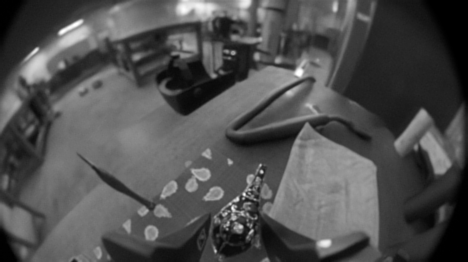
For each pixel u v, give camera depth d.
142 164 0.196
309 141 0.216
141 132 0.487
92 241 0.098
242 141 0.208
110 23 3.834
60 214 0.550
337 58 1.466
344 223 0.119
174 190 0.169
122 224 0.128
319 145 0.213
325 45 4.798
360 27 0.921
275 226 0.072
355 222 0.115
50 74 2.030
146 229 0.129
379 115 0.427
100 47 3.324
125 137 0.468
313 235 0.118
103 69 3.354
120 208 0.143
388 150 0.200
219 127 0.252
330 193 0.154
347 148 0.214
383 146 0.210
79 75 2.938
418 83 0.174
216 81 0.420
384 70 0.311
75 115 1.587
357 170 0.173
